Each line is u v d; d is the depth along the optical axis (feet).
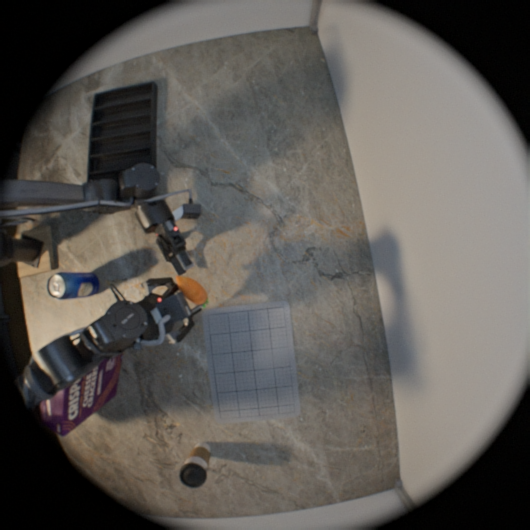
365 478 1.963
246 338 1.996
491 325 0.901
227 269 2.024
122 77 2.085
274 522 1.843
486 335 0.934
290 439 1.977
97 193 1.468
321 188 2.049
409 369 1.667
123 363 1.995
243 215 2.040
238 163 2.055
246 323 2.000
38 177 2.050
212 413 1.983
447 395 1.244
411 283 1.496
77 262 2.023
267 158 2.057
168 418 1.980
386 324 1.961
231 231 2.035
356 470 1.966
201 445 1.911
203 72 2.085
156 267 2.024
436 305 1.272
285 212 2.041
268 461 1.969
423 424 1.529
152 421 1.978
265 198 2.045
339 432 1.979
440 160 1.043
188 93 2.077
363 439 1.977
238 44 2.096
